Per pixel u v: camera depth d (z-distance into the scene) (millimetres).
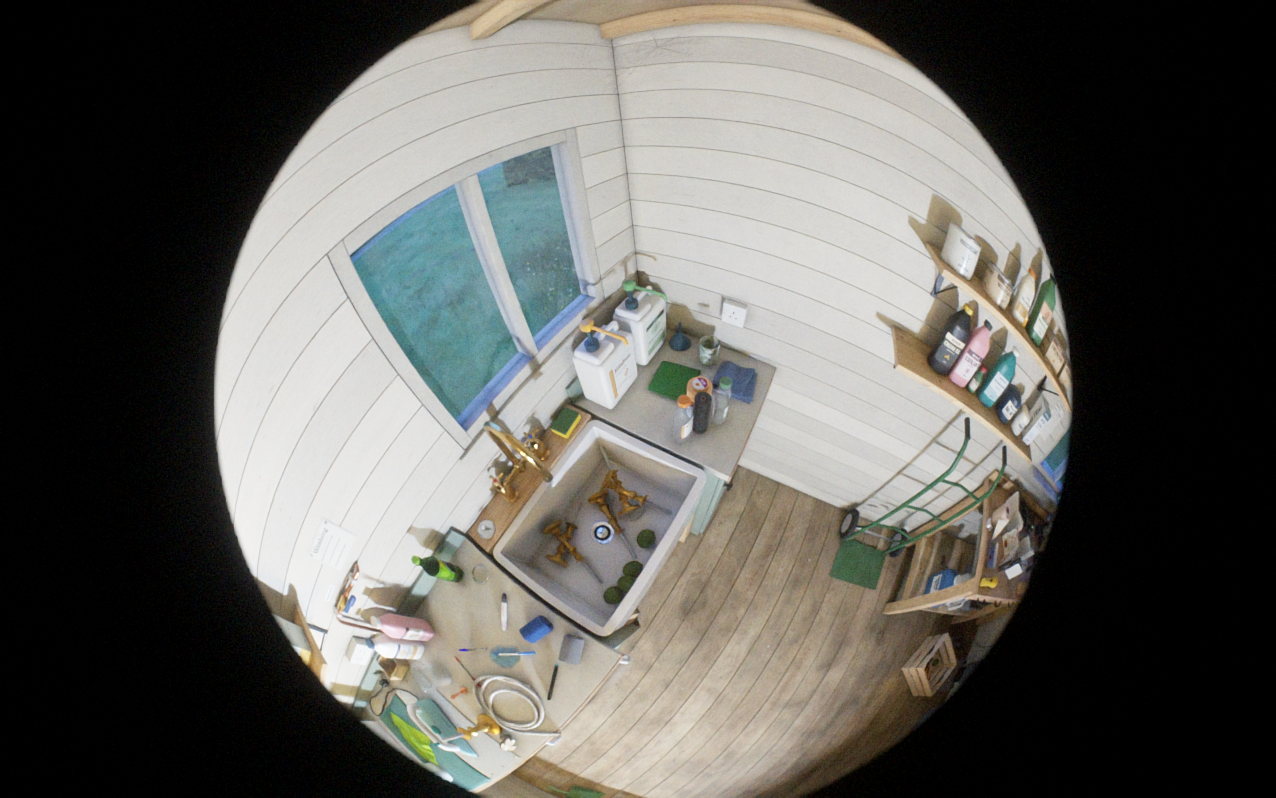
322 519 348
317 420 335
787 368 1167
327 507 367
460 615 666
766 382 1150
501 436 656
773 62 342
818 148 510
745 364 1212
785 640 1195
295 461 281
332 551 367
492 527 863
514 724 425
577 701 517
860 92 279
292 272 193
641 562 1006
